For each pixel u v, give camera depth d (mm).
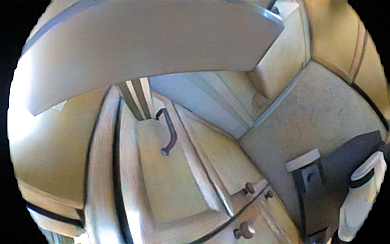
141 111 70
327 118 455
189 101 436
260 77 363
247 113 651
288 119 642
